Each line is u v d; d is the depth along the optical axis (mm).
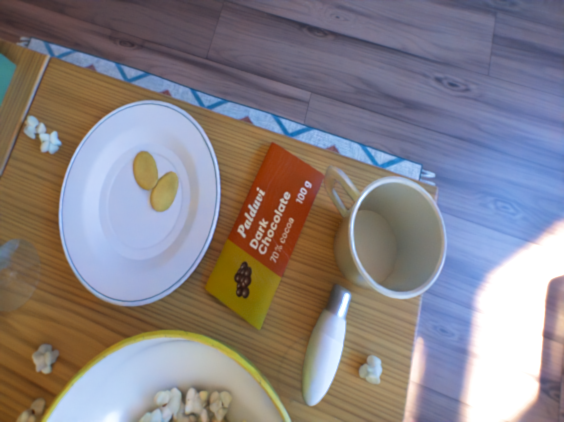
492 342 695
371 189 226
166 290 296
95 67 891
